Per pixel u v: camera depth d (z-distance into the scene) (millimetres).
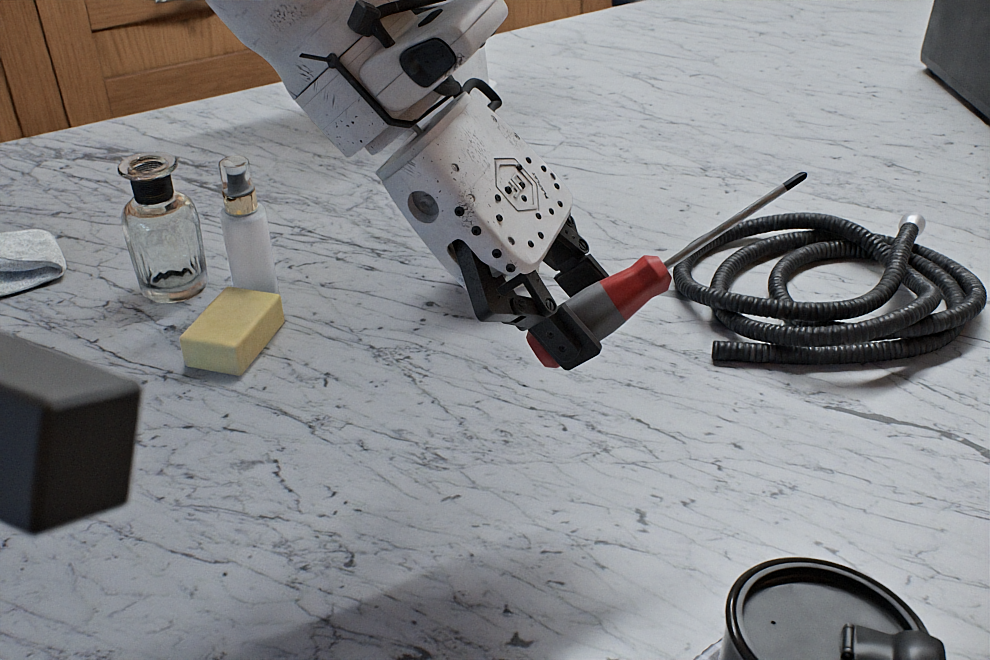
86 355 968
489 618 721
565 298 1020
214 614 730
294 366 947
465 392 912
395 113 641
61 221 1161
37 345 242
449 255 671
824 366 927
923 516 785
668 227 1119
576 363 709
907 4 1610
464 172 656
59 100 2355
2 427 215
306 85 645
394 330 986
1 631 724
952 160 1218
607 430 868
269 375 937
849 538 770
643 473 827
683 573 747
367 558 766
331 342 974
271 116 1361
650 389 908
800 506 796
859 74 1414
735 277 1041
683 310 999
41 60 2299
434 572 754
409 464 842
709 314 993
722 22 1577
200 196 1199
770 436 858
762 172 1209
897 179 1187
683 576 745
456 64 616
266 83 2551
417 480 828
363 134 650
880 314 986
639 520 788
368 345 969
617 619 717
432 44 613
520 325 688
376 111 637
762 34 1535
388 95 634
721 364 933
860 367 925
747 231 1081
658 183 1195
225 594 744
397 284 1047
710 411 884
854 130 1285
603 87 1406
